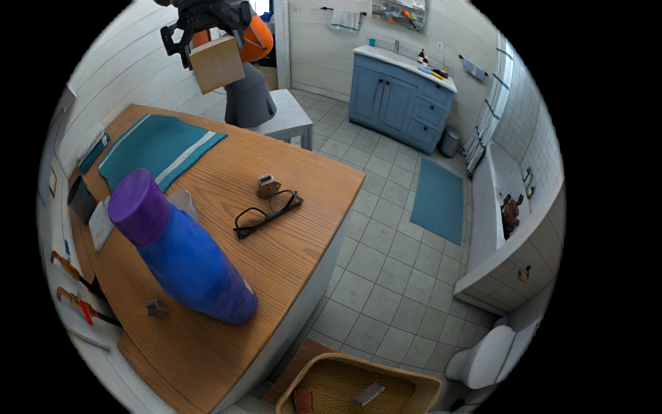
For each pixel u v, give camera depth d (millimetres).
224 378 258
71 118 427
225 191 475
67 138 463
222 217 438
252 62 3275
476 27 585
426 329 1024
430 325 1034
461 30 803
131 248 390
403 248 1353
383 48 1574
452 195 1591
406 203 1554
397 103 1617
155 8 481
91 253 366
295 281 366
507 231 1154
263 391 700
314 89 2433
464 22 666
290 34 1923
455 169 1782
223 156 540
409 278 1234
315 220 432
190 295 174
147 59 823
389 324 1080
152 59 863
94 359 92
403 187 1640
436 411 525
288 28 1849
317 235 414
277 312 335
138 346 259
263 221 407
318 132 2011
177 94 1273
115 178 519
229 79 231
